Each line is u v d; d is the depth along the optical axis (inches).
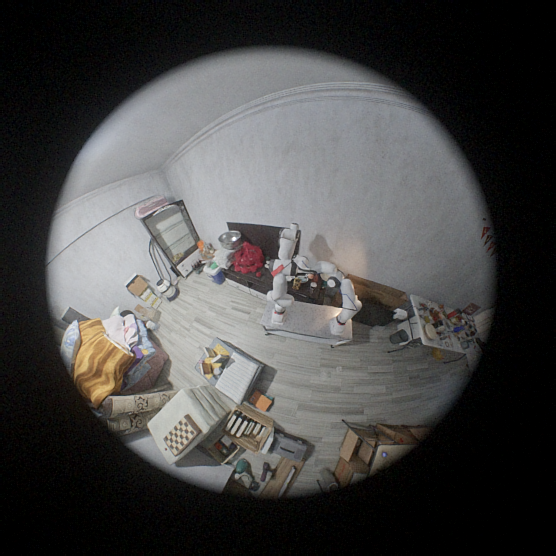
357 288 50.46
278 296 34.33
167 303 78.43
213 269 81.17
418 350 34.60
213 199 59.92
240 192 50.05
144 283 60.97
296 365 48.21
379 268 42.96
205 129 26.17
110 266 38.56
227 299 80.67
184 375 42.18
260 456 16.32
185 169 48.91
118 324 29.83
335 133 19.01
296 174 34.66
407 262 32.66
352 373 39.98
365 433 15.39
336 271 34.72
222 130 27.93
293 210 46.41
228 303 78.20
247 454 16.79
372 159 19.39
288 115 19.25
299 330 42.31
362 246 41.55
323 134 20.70
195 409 20.75
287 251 29.64
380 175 21.28
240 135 28.67
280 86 10.22
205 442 18.49
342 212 37.03
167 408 18.15
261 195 47.25
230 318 69.91
